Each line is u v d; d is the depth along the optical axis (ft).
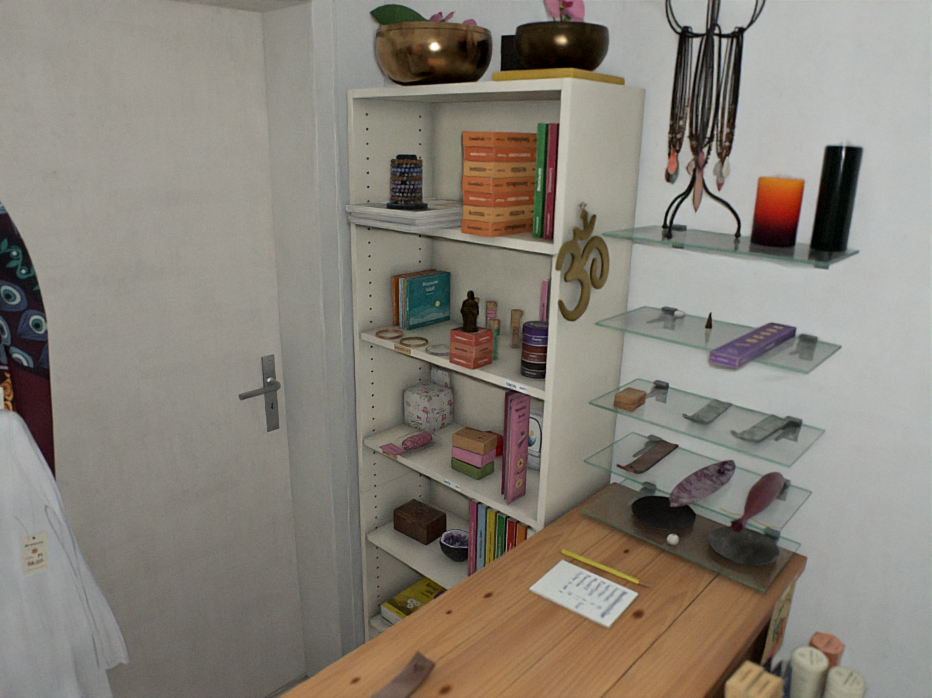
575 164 3.720
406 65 4.175
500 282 5.222
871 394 3.616
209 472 6.090
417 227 4.260
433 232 4.503
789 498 3.891
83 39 4.558
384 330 5.291
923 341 3.387
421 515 5.788
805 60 3.489
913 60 3.152
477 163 4.025
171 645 6.172
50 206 4.655
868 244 3.474
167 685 6.229
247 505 6.477
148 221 5.194
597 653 3.214
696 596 3.633
